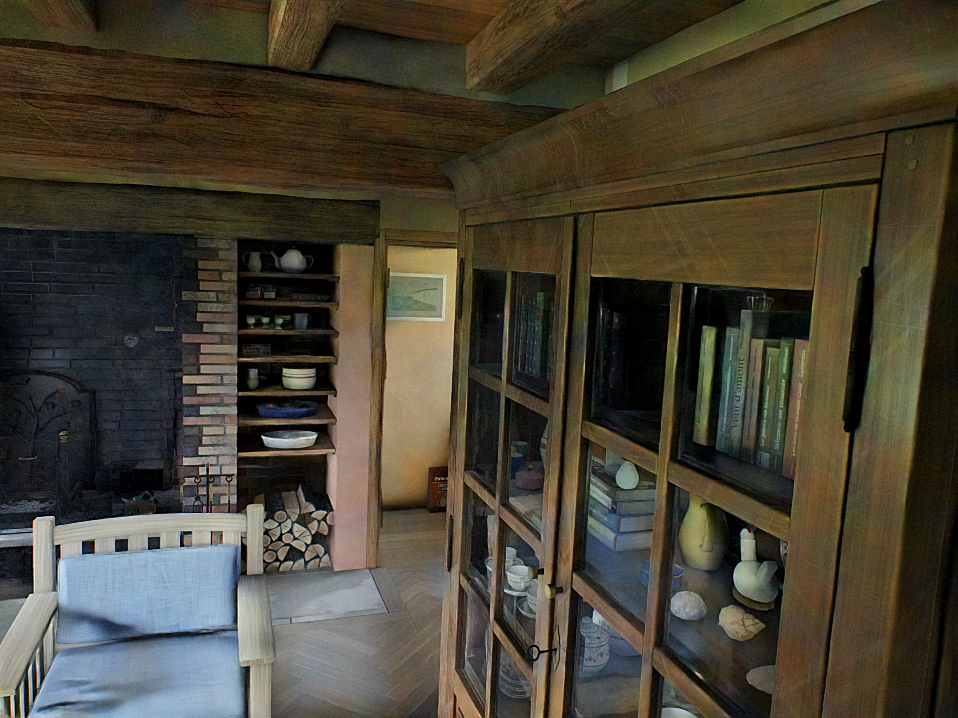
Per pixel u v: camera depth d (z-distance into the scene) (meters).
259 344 4.223
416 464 5.483
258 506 2.892
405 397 5.386
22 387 4.374
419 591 4.139
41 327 4.392
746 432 1.067
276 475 4.631
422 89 1.986
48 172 3.614
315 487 4.717
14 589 3.824
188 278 3.886
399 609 3.915
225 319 3.968
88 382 4.516
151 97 1.766
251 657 2.284
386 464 5.408
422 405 5.436
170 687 2.412
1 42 1.660
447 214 4.281
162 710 2.297
